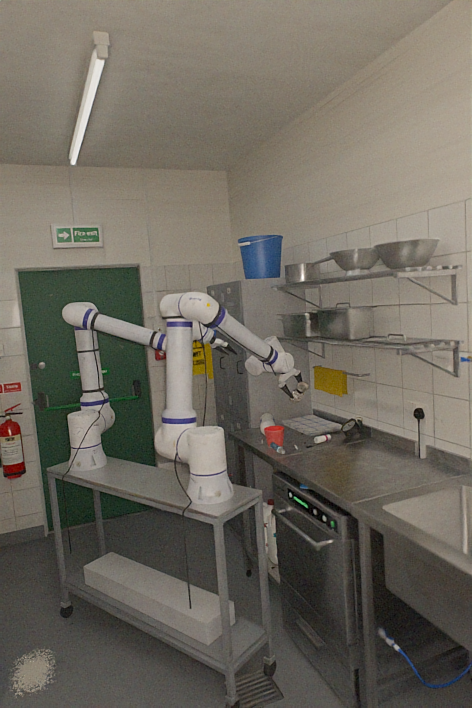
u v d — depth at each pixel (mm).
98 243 3748
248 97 2677
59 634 2634
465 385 2054
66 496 3922
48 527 3888
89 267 3831
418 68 2107
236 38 2070
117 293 3955
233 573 3104
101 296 3911
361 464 2260
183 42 2071
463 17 1877
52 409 3742
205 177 4077
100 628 2659
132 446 4089
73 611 2829
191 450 2068
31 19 1835
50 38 1970
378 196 2427
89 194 3750
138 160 3665
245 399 3088
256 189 3655
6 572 3318
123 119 2858
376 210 2451
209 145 3438
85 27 1911
